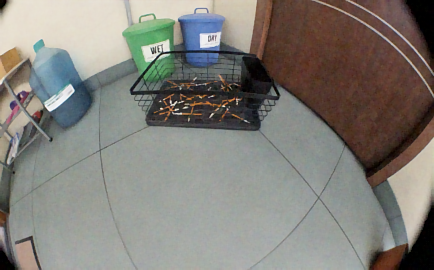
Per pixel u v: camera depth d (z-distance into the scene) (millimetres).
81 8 297
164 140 446
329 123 481
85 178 336
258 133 465
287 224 270
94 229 237
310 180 344
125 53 663
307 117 523
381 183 208
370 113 267
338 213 252
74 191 297
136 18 543
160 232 268
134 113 528
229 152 419
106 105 571
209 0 657
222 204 321
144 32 435
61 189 287
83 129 473
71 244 174
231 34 733
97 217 264
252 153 416
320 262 165
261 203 317
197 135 460
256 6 469
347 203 263
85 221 244
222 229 279
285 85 637
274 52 593
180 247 246
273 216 290
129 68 741
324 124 498
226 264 217
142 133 463
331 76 387
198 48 675
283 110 545
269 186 346
